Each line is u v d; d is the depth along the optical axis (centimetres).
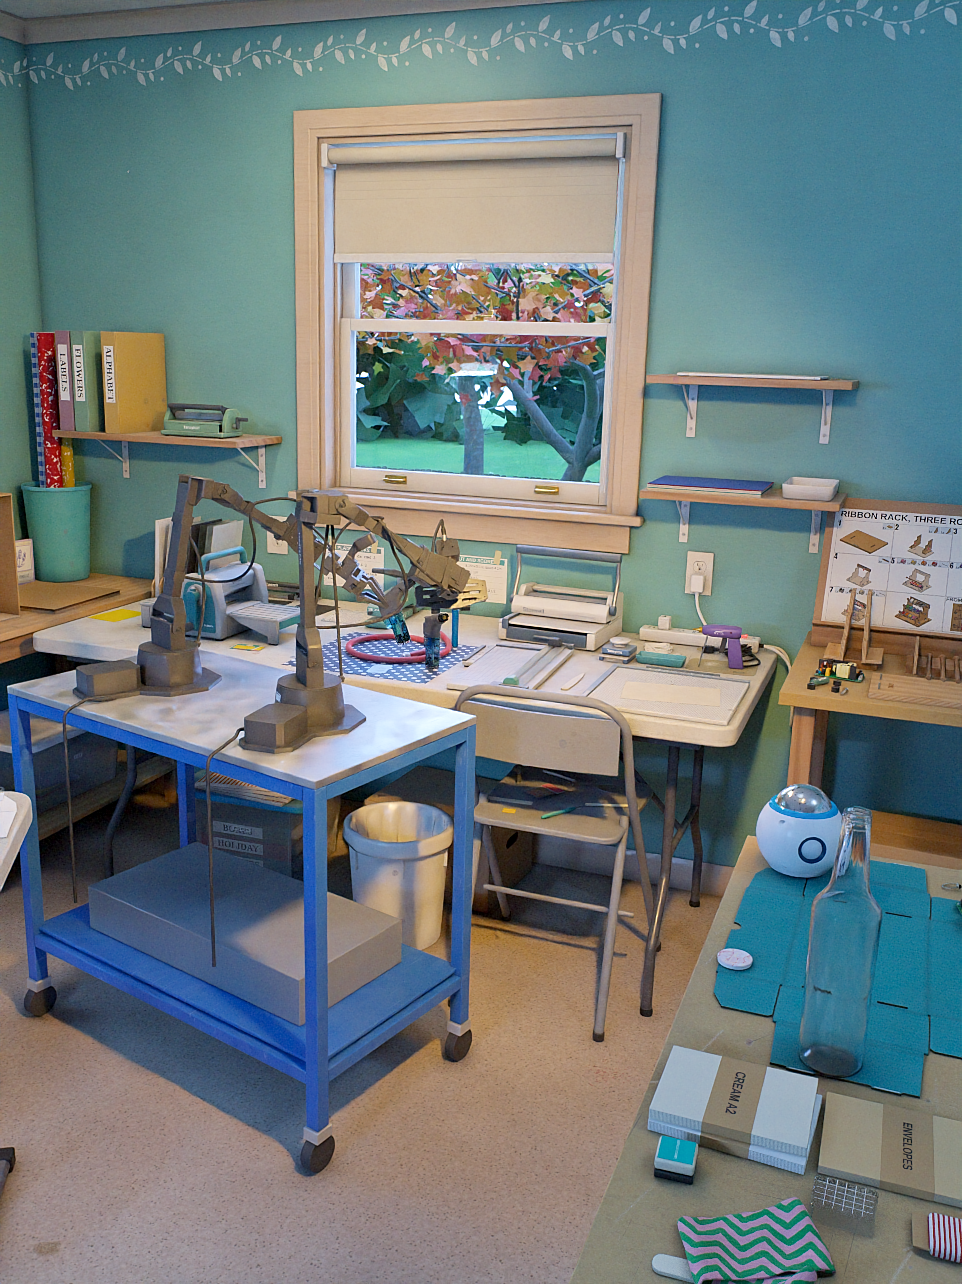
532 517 322.1
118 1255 194.4
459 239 318.8
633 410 308.3
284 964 225.2
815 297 287.7
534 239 311.5
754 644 301.8
